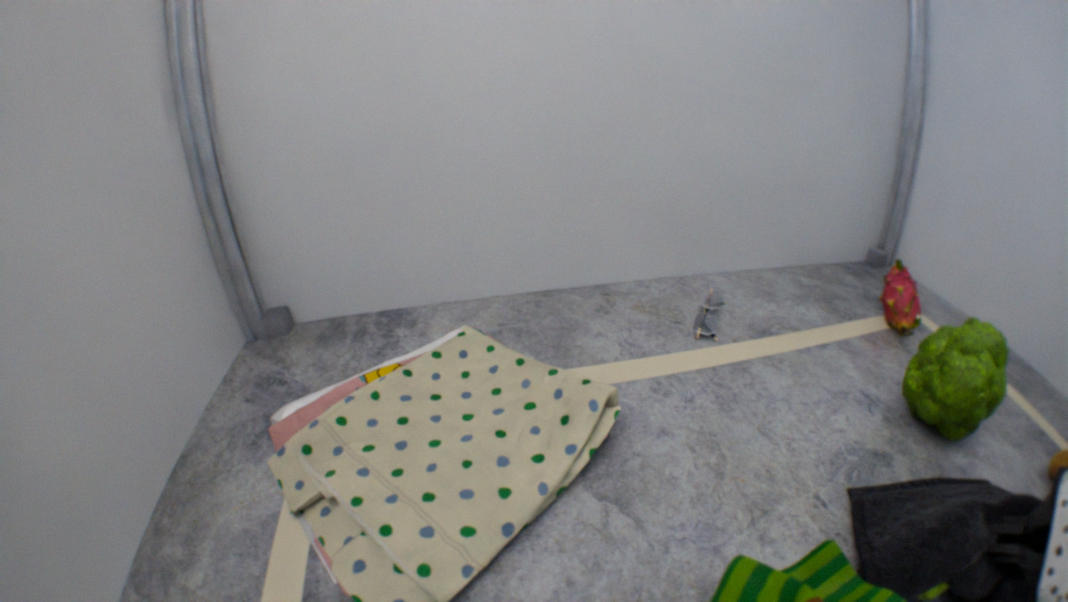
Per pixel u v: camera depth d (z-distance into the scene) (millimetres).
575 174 565
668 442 374
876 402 379
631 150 556
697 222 635
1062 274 277
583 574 267
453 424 383
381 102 466
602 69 487
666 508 311
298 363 513
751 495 309
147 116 311
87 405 229
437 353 463
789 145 579
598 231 618
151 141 327
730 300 607
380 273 595
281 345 554
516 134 521
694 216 629
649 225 626
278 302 586
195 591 226
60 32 137
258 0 348
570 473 332
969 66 361
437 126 498
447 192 549
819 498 291
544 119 515
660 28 460
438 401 409
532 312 600
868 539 229
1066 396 271
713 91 518
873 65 499
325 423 360
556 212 591
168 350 370
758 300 604
